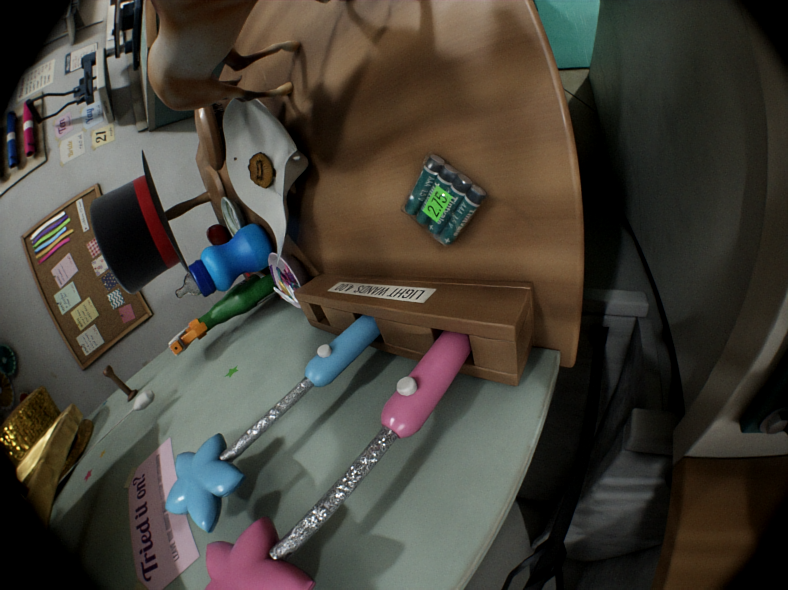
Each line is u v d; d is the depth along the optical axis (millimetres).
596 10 330
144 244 267
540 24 69
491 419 133
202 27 52
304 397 195
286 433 162
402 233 193
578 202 109
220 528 87
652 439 103
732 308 61
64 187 363
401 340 188
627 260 326
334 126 173
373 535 87
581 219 114
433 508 95
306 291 263
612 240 398
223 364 285
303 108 179
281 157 223
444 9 85
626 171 328
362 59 127
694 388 90
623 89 213
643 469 115
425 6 88
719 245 75
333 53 134
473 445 122
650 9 55
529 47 79
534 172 115
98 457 125
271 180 251
